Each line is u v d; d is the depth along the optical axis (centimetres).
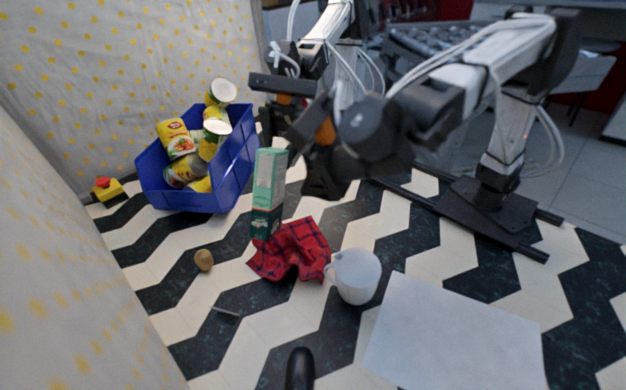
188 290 62.7
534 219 71.6
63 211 50.5
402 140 34.1
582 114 248.6
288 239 66.4
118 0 77.6
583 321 52.3
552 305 54.9
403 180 86.7
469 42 40.8
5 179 31.7
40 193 43.2
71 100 79.4
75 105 80.5
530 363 47.7
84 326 24.2
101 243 67.2
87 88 80.8
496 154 58.4
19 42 67.8
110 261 61.3
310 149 40.5
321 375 48.5
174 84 97.4
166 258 69.9
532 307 54.9
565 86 150.8
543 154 208.1
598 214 161.4
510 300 56.2
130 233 77.3
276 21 235.3
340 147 41.3
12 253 21.0
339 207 79.6
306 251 66.2
